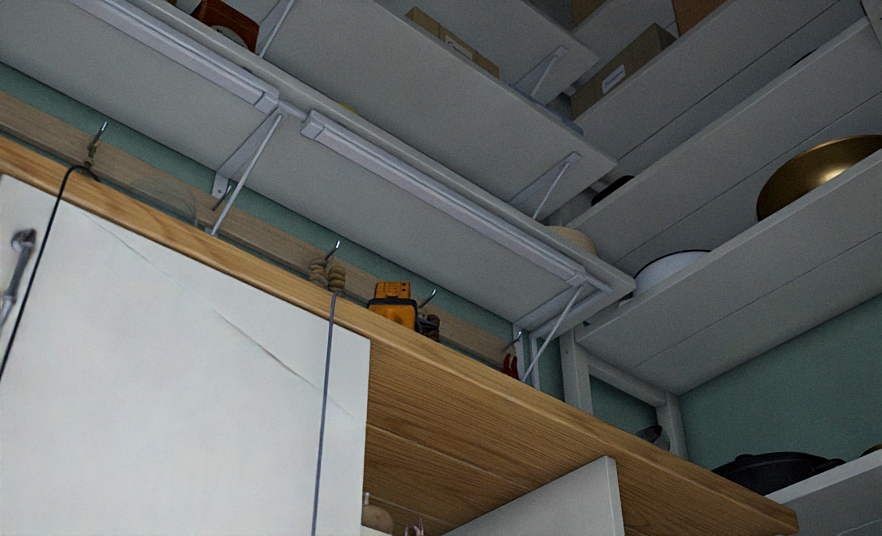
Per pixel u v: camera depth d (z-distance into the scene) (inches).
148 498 31.12
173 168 64.17
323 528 35.01
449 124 81.20
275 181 67.15
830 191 66.84
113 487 30.53
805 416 76.74
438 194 66.24
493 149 83.45
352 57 75.72
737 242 71.49
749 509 54.87
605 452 49.61
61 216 34.20
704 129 79.46
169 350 34.42
